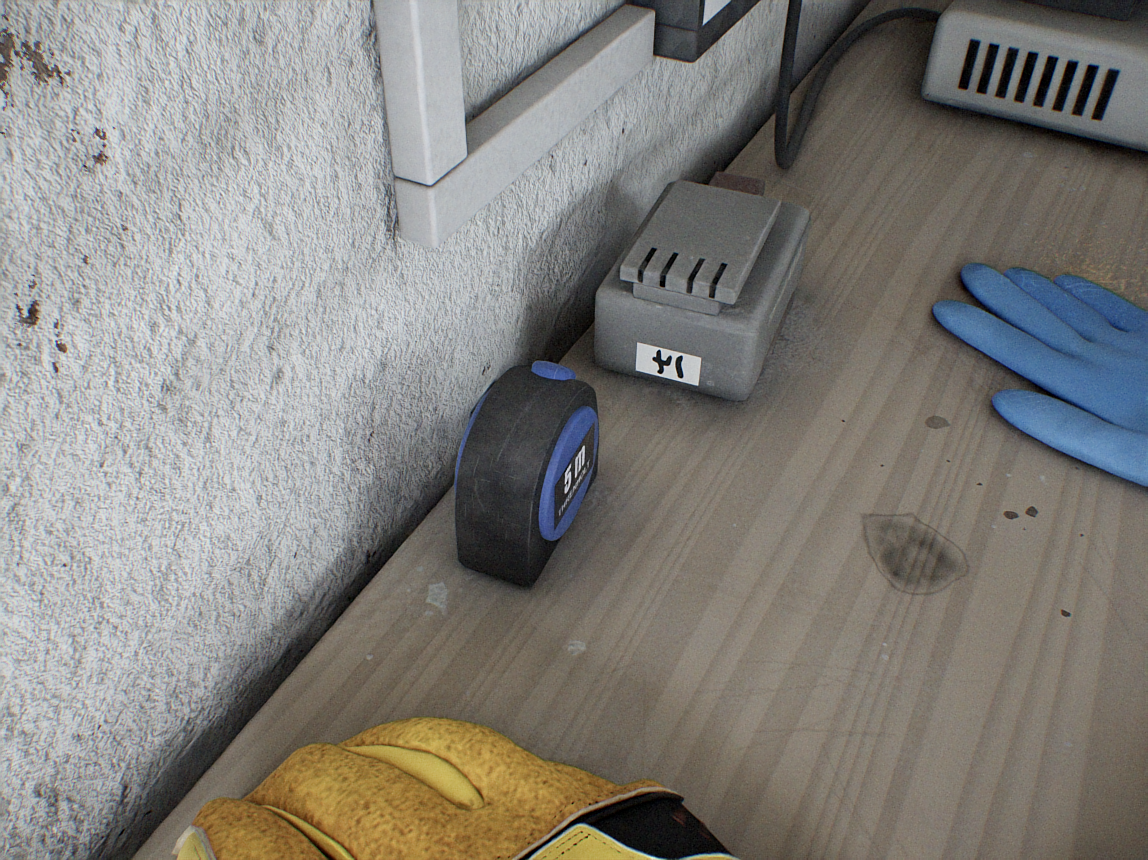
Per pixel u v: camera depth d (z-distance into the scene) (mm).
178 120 281
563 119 443
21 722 304
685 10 491
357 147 358
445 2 340
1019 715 374
